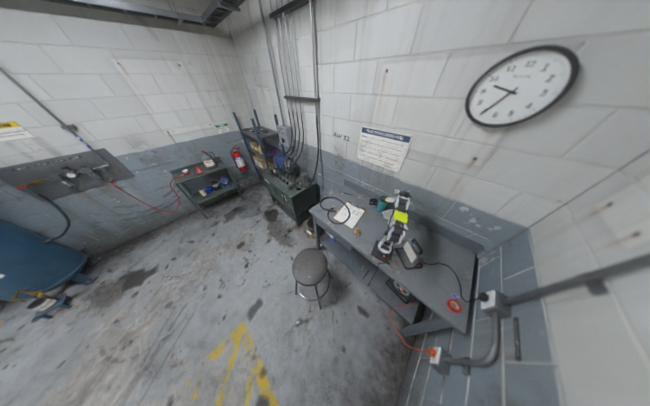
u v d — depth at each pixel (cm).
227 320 140.8
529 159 69.0
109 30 138.4
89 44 134.5
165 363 119.6
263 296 156.1
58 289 164.7
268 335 131.9
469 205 95.6
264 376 113.5
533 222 78.0
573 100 54.9
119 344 128.9
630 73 46.3
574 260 52.3
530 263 67.5
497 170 78.4
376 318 139.8
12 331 136.6
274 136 251.6
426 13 70.1
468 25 63.4
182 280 170.3
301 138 196.9
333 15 99.0
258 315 143.4
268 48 149.6
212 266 182.6
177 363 119.6
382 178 134.0
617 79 48.0
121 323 140.3
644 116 47.7
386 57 89.6
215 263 185.6
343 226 126.6
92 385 111.2
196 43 180.1
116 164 175.2
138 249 203.3
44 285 143.7
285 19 126.8
